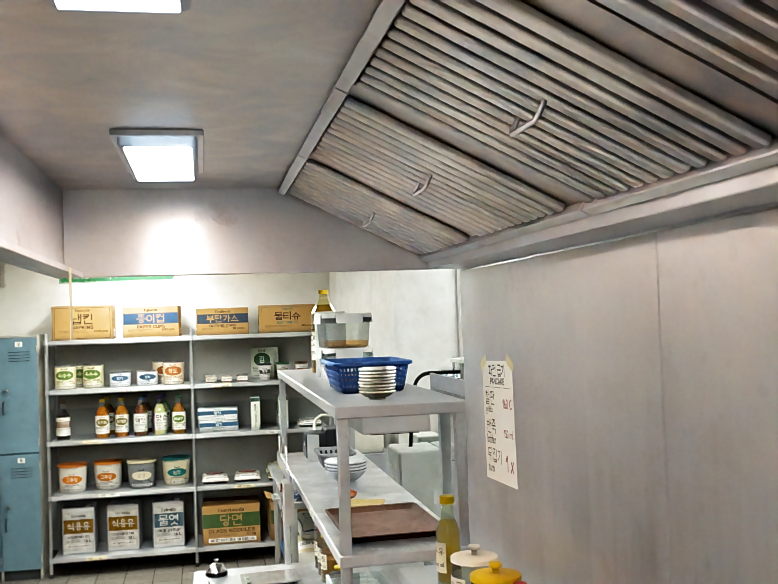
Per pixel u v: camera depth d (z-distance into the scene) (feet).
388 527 7.843
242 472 24.127
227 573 12.039
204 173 6.061
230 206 6.783
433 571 6.849
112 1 2.546
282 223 6.852
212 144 5.087
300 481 10.293
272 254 6.831
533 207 4.373
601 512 4.705
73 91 3.844
